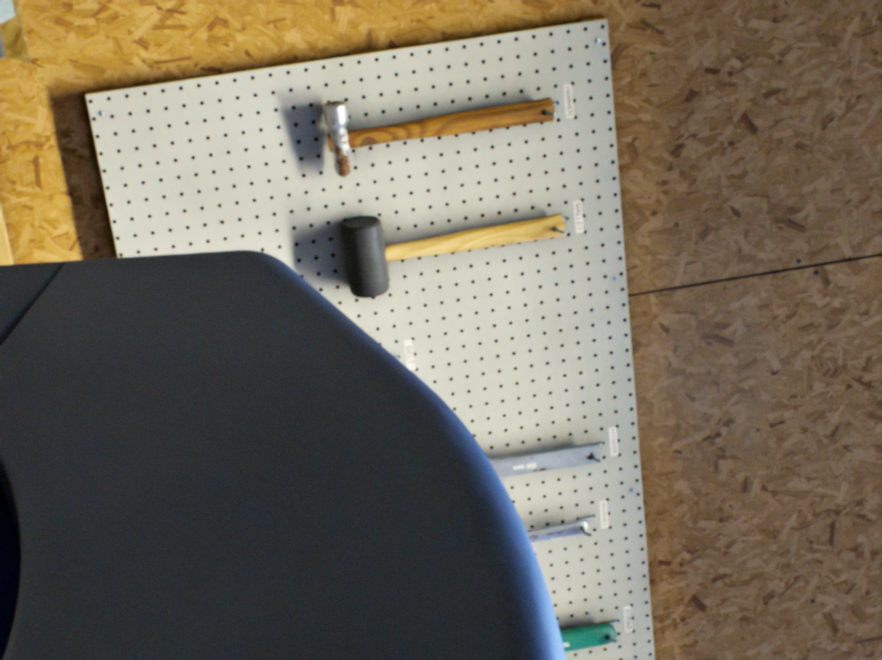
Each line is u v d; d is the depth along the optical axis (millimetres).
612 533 2681
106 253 2419
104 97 2307
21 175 2359
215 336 103
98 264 120
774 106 2484
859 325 2640
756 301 2598
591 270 2507
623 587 2721
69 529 80
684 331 2599
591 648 2756
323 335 102
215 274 115
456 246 2420
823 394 2676
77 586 75
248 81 2327
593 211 2473
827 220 2565
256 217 2401
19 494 84
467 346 2524
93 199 2387
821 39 2457
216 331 104
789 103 2486
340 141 2333
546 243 2481
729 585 2784
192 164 2359
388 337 2500
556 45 2372
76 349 103
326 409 90
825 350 2648
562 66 2385
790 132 2503
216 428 89
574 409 2589
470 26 2374
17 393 96
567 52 2378
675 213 2524
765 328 2618
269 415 90
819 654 2862
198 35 2323
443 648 69
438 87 2370
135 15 2300
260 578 75
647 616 2749
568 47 2376
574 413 2592
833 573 2805
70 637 72
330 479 82
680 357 2615
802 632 2841
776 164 2519
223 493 82
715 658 2834
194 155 2355
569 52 2379
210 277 114
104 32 2303
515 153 2423
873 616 2850
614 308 2536
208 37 2326
